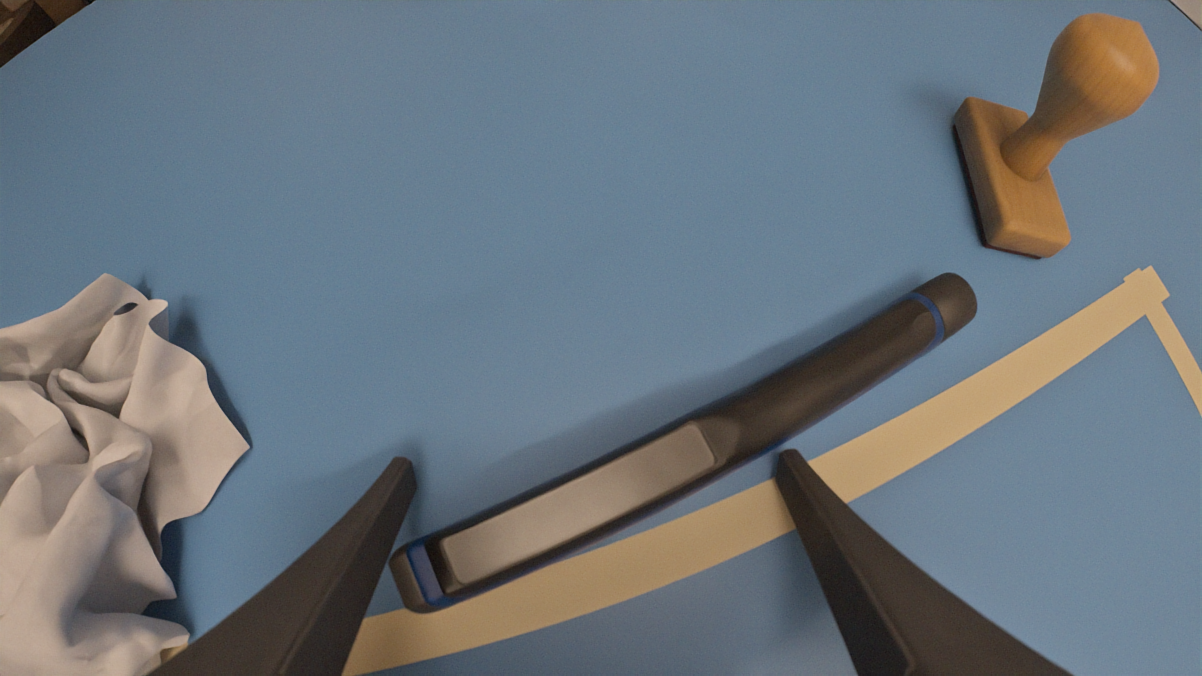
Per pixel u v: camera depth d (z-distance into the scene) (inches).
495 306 5.72
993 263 5.54
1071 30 3.64
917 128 6.44
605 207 6.13
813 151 6.32
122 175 7.42
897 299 4.98
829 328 5.37
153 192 7.10
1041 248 5.16
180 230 6.66
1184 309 5.05
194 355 5.78
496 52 7.46
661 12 7.64
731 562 4.55
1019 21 7.58
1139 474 4.33
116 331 5.04
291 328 5.81
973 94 6.71
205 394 5.17
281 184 6.76
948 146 6.29
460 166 6.55
